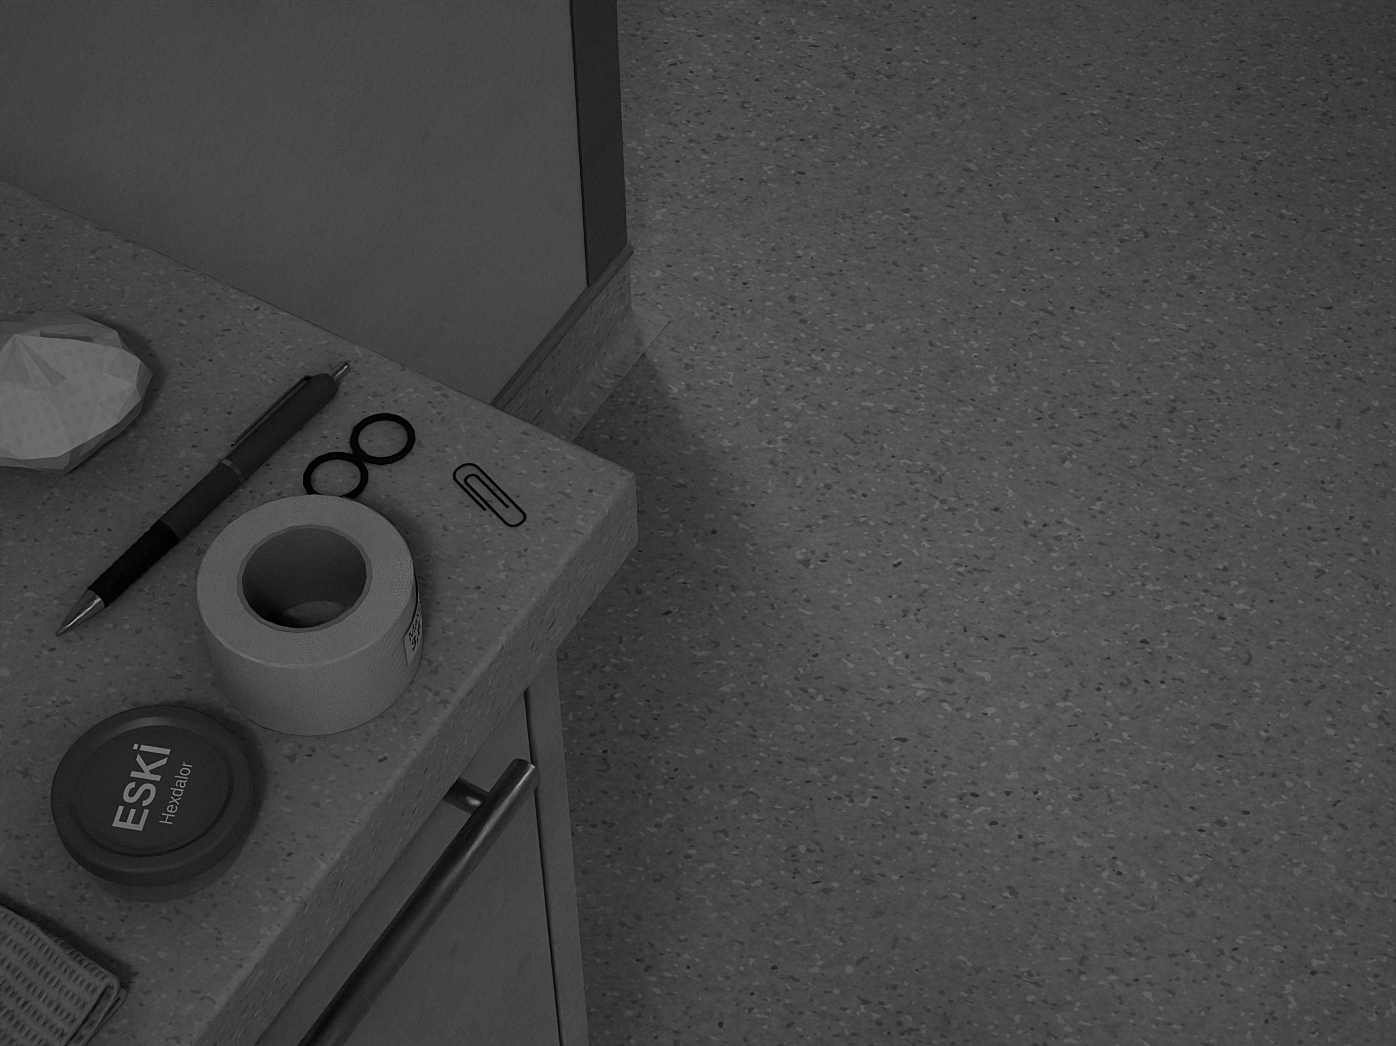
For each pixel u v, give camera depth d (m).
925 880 1.825
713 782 1.870
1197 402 2.053
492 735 1.113
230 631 0.933
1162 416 2.046
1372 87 2.237
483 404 1.037
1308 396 2.055
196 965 0.904
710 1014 1.771
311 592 0.983
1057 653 1.927
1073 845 1.839
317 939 0.940
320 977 1.063
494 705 0.991
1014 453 2.027
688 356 2.083
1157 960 1.790
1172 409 2.049
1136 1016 1.767
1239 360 2.075
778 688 1.913
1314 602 1.949
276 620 0.982
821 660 1.925
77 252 1.083
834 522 1.993
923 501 2.003
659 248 2.145
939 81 2.246
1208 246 2.141
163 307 1.066
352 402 1.038
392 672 0.949
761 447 2.033
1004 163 2.193
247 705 0.951
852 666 1.922
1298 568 1.966
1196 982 1.780
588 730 1.895
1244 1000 1.772
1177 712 1.898
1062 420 2.044
